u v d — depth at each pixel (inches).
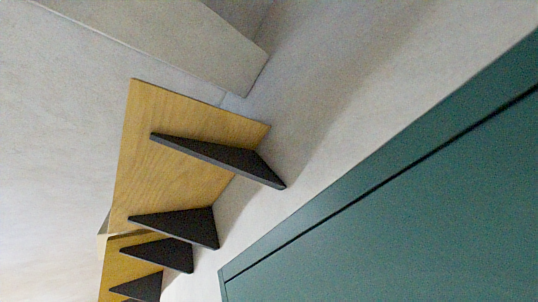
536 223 3.87
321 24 12.91
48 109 22.59
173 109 9.77
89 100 23.75
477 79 5.26
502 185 4.38
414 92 6.62
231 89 20.54
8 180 27.34
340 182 8.10
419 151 5.96
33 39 17.67
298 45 14.89
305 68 13.09
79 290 76.43
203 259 19.60
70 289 71.30
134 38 13.48
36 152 25.94
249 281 11.67
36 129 23.72
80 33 18.72
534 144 4.16
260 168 12.28
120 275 27.46
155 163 12.33
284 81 15.22
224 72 18.60
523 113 4.41
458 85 5.63
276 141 13.68
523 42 4.72
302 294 8.16
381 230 6.25
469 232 4.61
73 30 18.34
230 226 16.29
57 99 22.20
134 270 28.50
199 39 15.35
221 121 11.94
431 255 5.07
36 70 19.44
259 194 13.65
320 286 7.55
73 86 21.88
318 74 11.63
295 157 11.29
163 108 9.48
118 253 21.03
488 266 4.23
